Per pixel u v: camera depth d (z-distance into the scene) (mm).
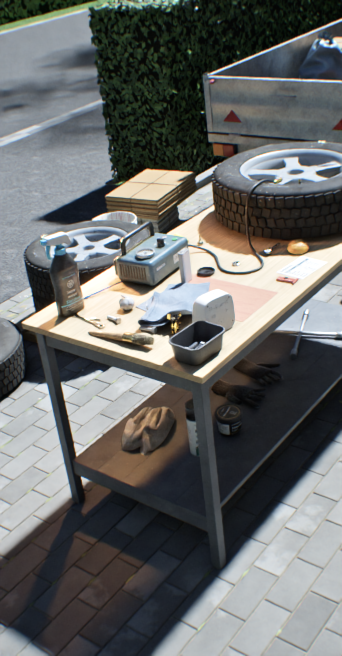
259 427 2818
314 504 2732
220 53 5728
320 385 3004
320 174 2996
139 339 2271
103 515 2805
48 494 2938
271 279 2575
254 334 2289
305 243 2721
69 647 2325
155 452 2760
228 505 2777
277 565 2510
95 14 5443
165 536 2679
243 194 2800
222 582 2475
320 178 2897
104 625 2381
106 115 5815
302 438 3059
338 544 2560
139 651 2287
